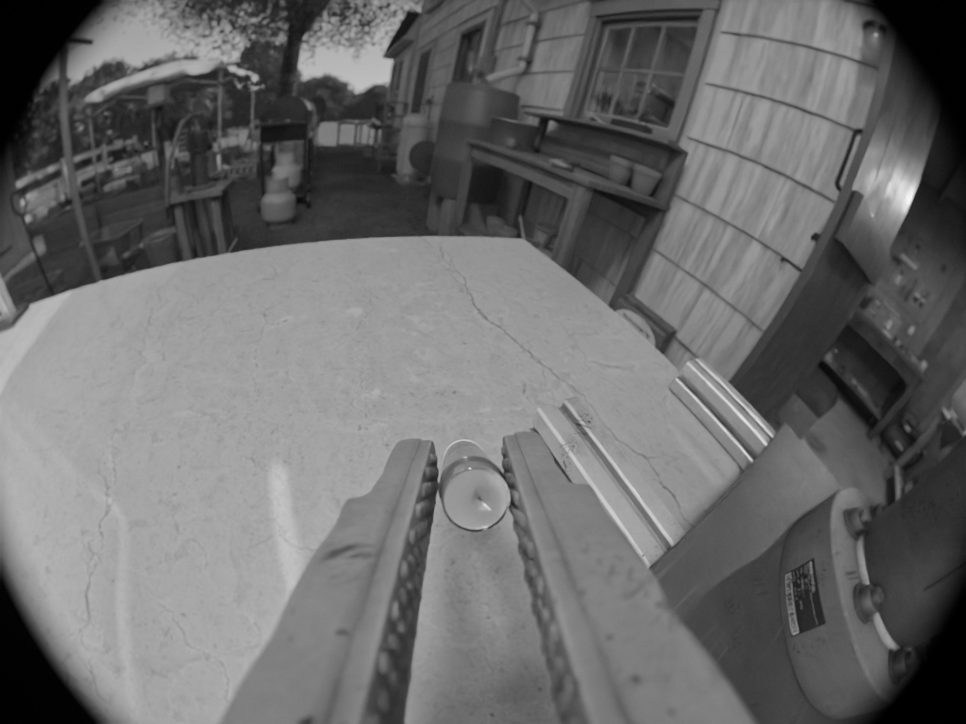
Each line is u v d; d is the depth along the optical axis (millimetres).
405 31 4475
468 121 1819
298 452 195
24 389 115
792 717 55
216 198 1119
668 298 1361
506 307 394
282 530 153
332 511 172
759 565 135
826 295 483
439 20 3123
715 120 909
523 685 116
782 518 164
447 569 162
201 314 272
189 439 173
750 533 154
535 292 442
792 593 109
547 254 1397
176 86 2962
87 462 120
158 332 236
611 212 1566
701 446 276
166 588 99
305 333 286
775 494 181
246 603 115
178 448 164
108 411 156
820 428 1702
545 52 1652
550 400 285
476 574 163
